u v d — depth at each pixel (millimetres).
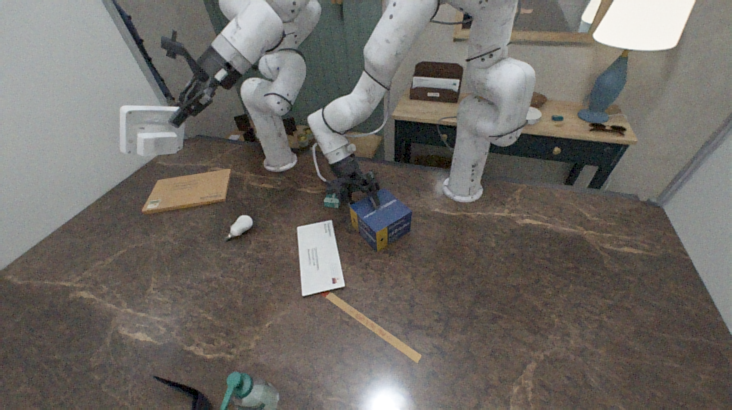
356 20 1576
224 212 964
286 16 748
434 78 1564
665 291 692
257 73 1992
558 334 637
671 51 1282
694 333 623
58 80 893
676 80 1343
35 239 906
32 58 832
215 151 1228
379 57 611
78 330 702
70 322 718
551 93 1537
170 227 929
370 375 600
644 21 1048
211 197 1002
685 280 709
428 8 558
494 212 899
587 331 638
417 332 656
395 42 592
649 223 837
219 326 690
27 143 853
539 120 1395
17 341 691
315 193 1006
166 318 712
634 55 1329
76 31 914
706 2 1153
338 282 744
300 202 978
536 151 1439
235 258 829
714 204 711
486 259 781
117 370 633
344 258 809
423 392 574
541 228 845
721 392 548
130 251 868
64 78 906
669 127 1477
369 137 2006
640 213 865
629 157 1632
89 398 598
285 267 798
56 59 881
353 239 854
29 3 808
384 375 598
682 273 722
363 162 1118
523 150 1456
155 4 1582
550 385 570
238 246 859
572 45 1374
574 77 1457
